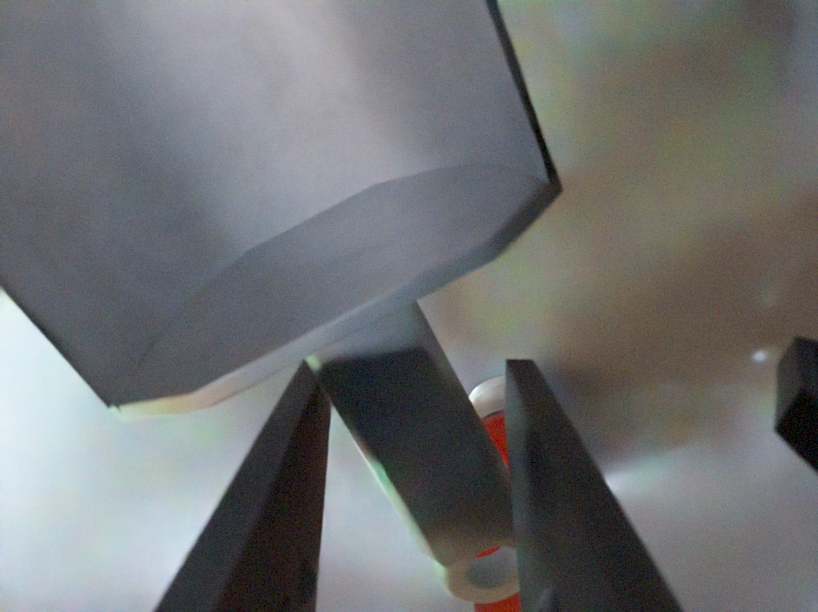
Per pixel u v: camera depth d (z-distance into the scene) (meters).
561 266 0.329
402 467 0.105
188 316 0.102
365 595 0.545
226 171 0.107
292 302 0.091
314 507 0.099
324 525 0.476
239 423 0.401
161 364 0.093
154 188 0.102
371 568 0.517
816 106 0.278
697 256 0.327
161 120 0.102
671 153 0.290
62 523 0.467
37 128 0.090
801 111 0.279
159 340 0.099
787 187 0.303
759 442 0.424
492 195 0.091
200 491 0.446
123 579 0.519
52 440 0.408
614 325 0.356
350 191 0.113
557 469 0.073
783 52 0.263
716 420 0.409
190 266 0.107
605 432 0.414
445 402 0.102
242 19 0.098
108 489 0.442
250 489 0.069
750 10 0.252
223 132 0.105
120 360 0.093
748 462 0.438
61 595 0.534
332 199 0.113
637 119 0.280
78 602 0.542
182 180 0.105
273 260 0.105
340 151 0.110
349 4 0.095
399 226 0.096
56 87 0.092
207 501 0.453
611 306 0.347
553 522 0.075
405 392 0.100
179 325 0.101
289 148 0.108
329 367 0.096
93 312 0.091
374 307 0.083
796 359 0.067
